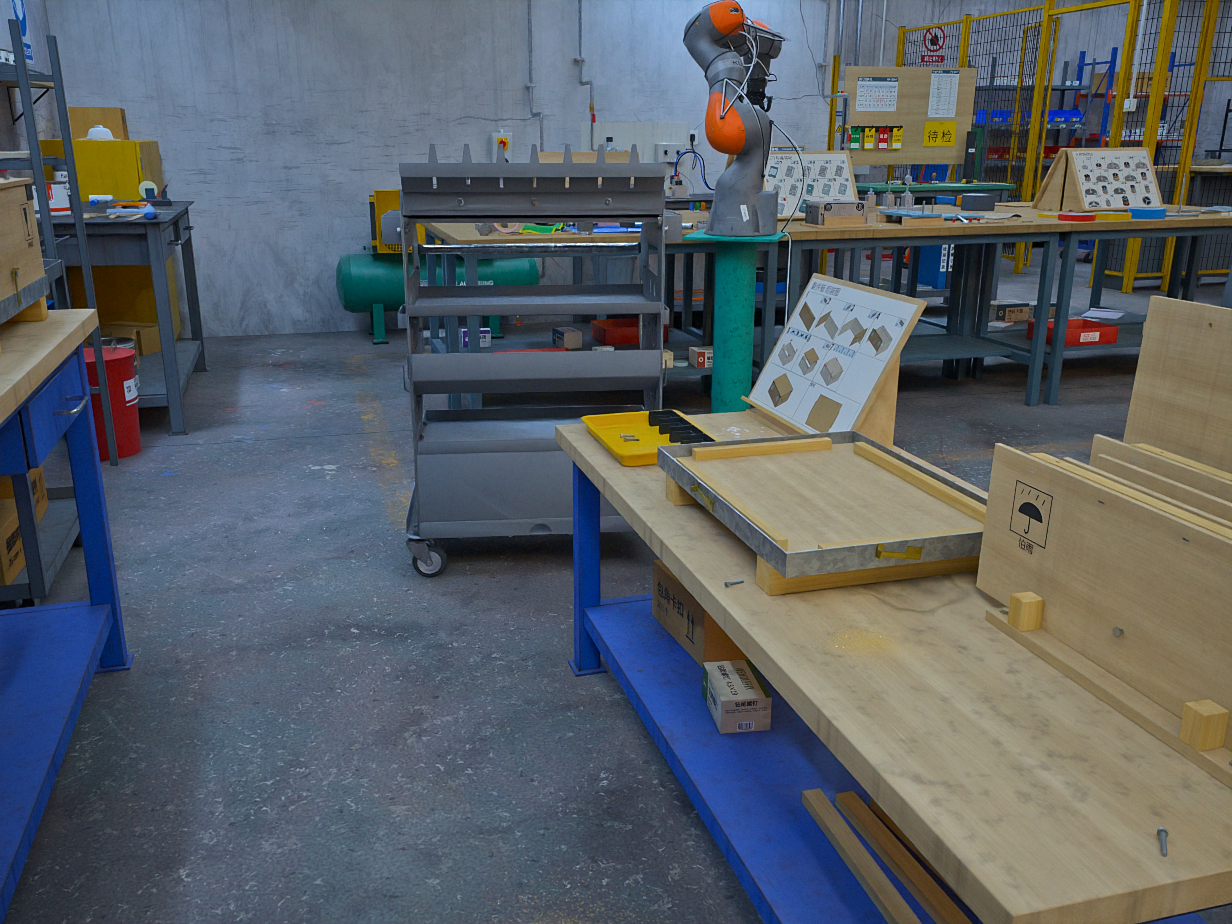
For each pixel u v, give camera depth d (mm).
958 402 4825
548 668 2404
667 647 2156
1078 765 1052
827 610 1390
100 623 2266
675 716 1900
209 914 1653
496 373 2737
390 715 2210
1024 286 8552
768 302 4253
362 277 6060
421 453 2785
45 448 1872
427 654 2469
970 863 910
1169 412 1358
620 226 4072
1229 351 1271
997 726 1119
